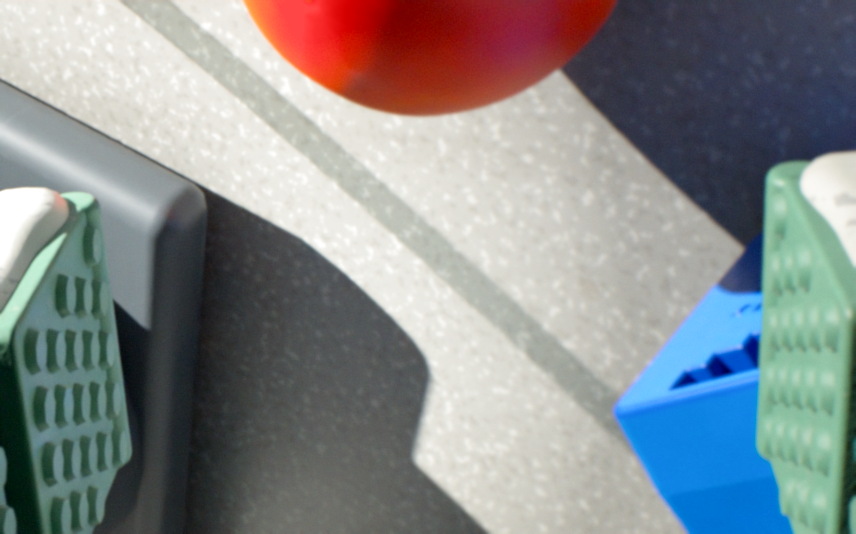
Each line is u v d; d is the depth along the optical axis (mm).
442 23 228
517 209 301
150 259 343
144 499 395
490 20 228
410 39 231
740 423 226
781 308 115
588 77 275
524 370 321
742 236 271
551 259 302
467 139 299
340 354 355
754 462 228
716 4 252
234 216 353
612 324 300
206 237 363
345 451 371
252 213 349
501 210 303
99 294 129
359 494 376
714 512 238
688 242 279
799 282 108
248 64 326
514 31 230
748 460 228
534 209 298
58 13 354
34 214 124
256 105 330
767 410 123
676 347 247
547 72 243
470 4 226
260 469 396
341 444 371
